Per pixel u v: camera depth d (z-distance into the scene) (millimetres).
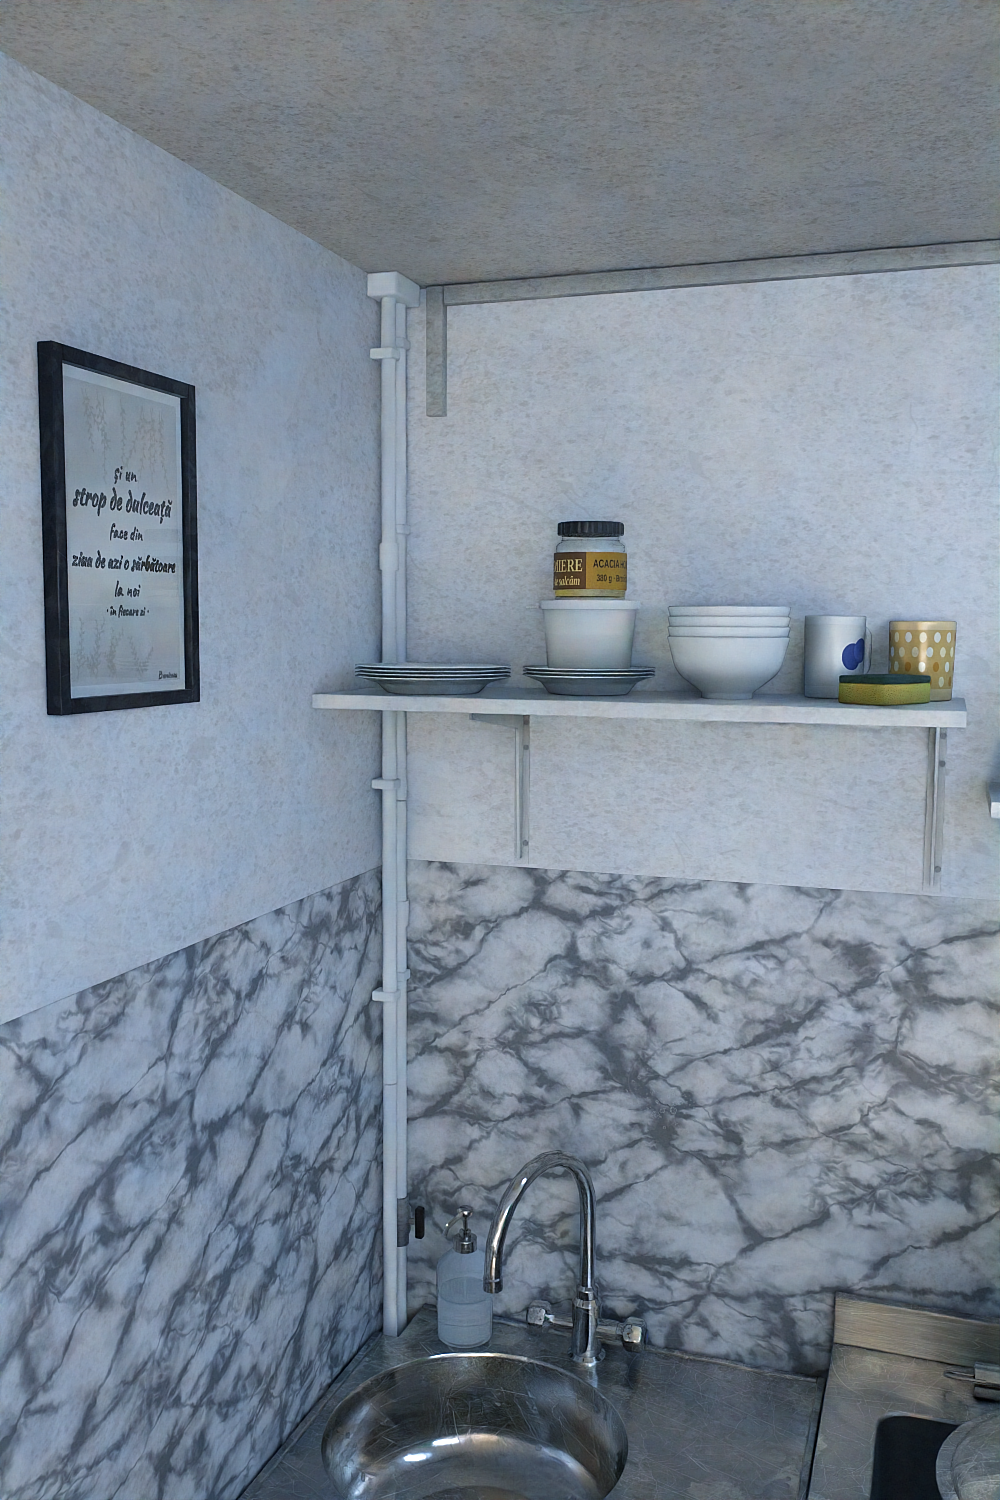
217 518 1404
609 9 985
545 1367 1798
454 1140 1918
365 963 1809
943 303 1598
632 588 1757
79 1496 1238
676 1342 1835
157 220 1279
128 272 1238
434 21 1007
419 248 1617
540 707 1531
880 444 1637
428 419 1829
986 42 1036
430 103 1166
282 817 1569
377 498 1790
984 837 1640
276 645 1538
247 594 1471
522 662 1817
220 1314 1473
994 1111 1665
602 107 1172
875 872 1688
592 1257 1794
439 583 1846
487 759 1847
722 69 1090
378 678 1598
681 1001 1786
